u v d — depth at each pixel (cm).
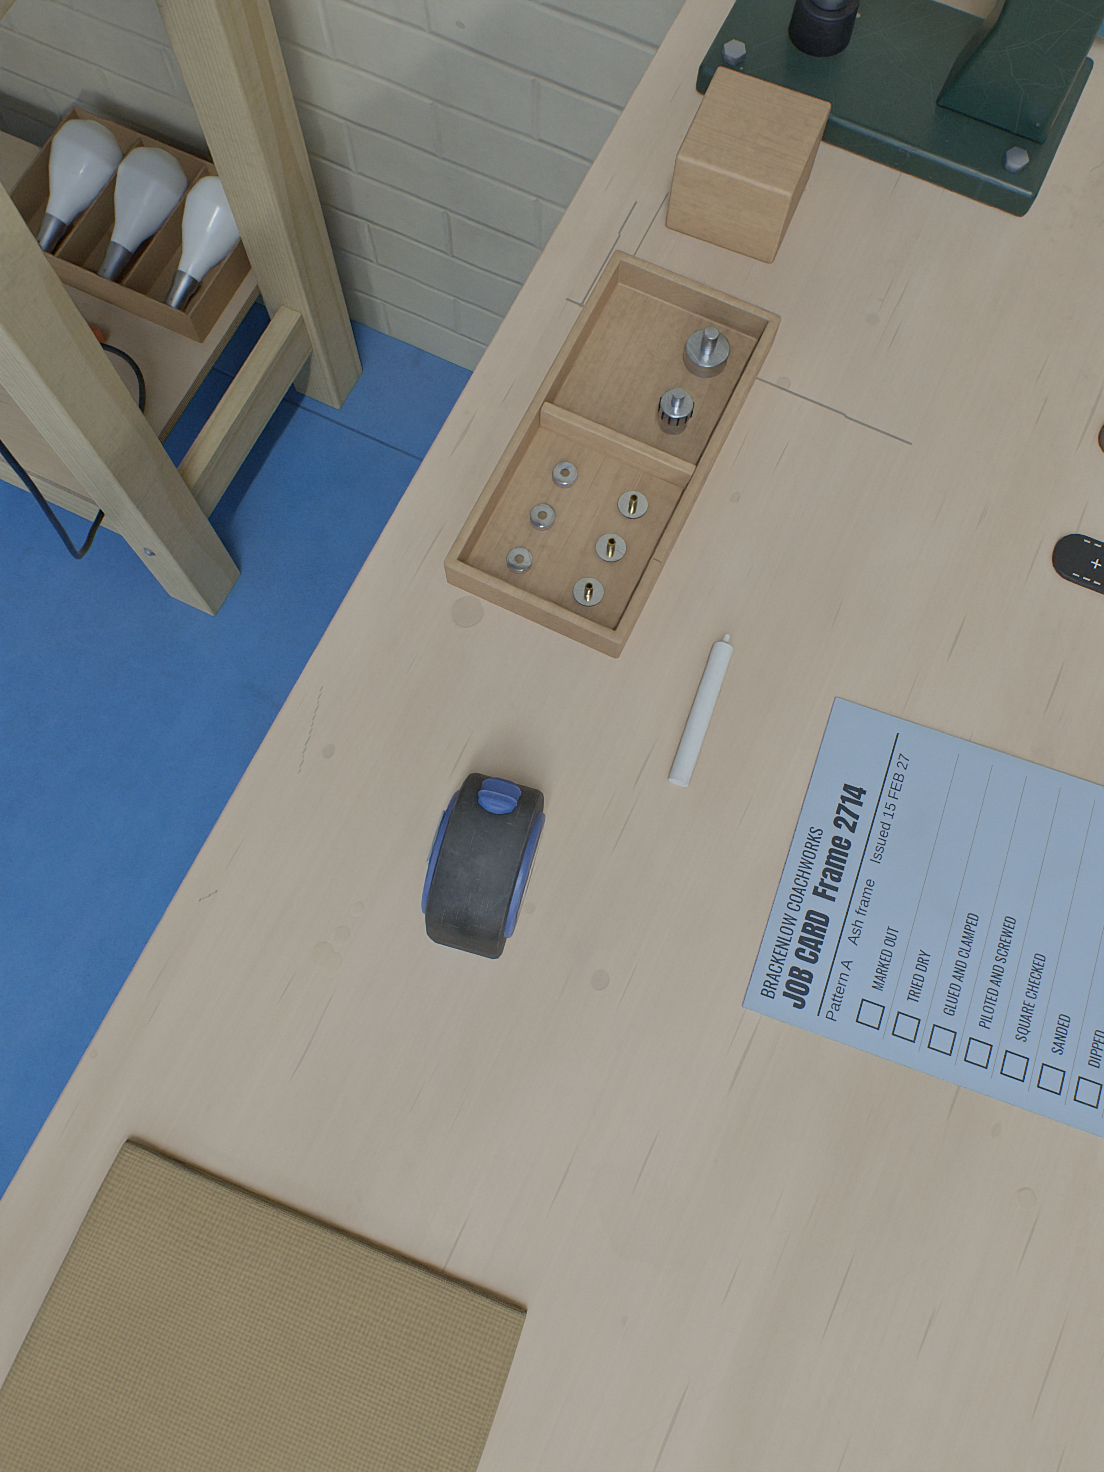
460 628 52.8
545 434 55.2
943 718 51.8
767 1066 47.5
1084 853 50.0
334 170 127.8
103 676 141.5
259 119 105.8
